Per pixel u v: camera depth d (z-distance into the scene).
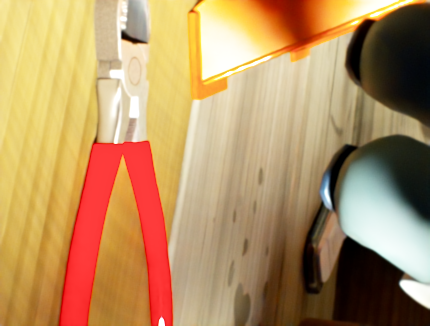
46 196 0.256
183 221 0.365
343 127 0.698
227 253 0.424
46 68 0.252
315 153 0.604
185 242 0.368
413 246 0.147
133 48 0.286
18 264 0.243
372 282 0.746
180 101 0.354
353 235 0.153
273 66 0.488
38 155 0.250
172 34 0.342
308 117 0.578
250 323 0.469
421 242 0.147
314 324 0.573
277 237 0.515
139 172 0.302
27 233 0.247
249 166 0.453
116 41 0.276
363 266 0.754
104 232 0.293
